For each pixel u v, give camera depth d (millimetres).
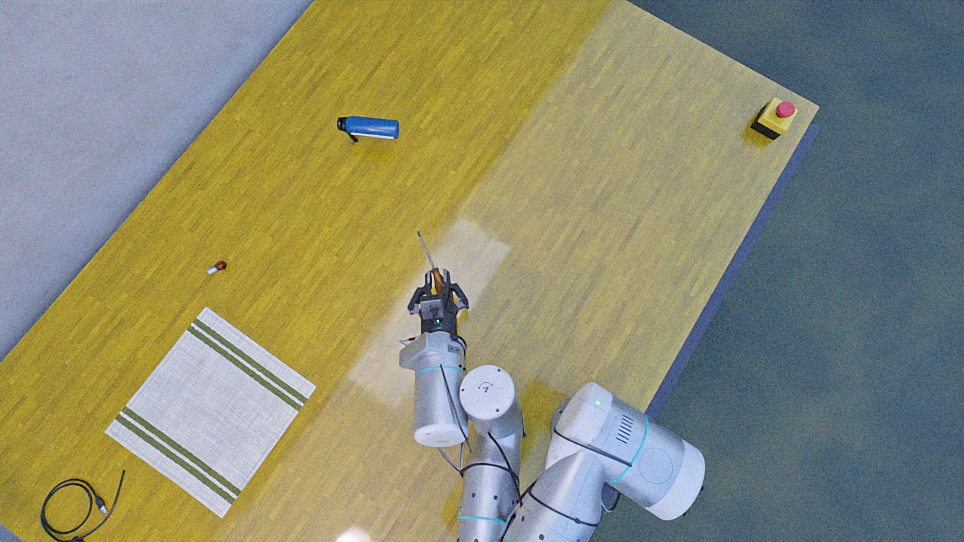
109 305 1162
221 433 1101
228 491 1076
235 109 1272
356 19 1330
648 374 1135
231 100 1277
